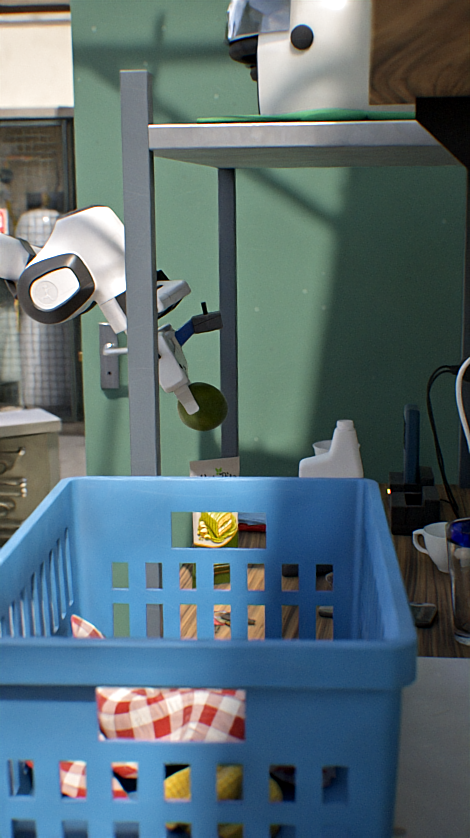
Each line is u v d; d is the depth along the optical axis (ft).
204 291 8.495
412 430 6.704
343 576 3.932
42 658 2.488
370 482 3.843
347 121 4.375
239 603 3.968
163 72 8.212
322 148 4.302
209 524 5.413
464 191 8.317
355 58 4.959
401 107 5.101
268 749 2.535
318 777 2.543
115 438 8.718
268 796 2.561
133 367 4.448
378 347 8.542
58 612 3.655
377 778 2.536
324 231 8.394
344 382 8.597
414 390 8.596
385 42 2.246
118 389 8.647
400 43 2.263
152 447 4.499
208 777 2.559
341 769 3.348
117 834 3.018
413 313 8.489
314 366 8.580
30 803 2.599
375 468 8.714
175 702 3.264
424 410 8.622
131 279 4.385
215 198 8.368
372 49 2.354
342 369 8.579
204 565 3.955
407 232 8.381
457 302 8.467
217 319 5.292
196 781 2.563
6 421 11.346
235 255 7.186
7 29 22.470
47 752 2.569
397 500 6.374
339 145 4.212
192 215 8.395
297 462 8.719
